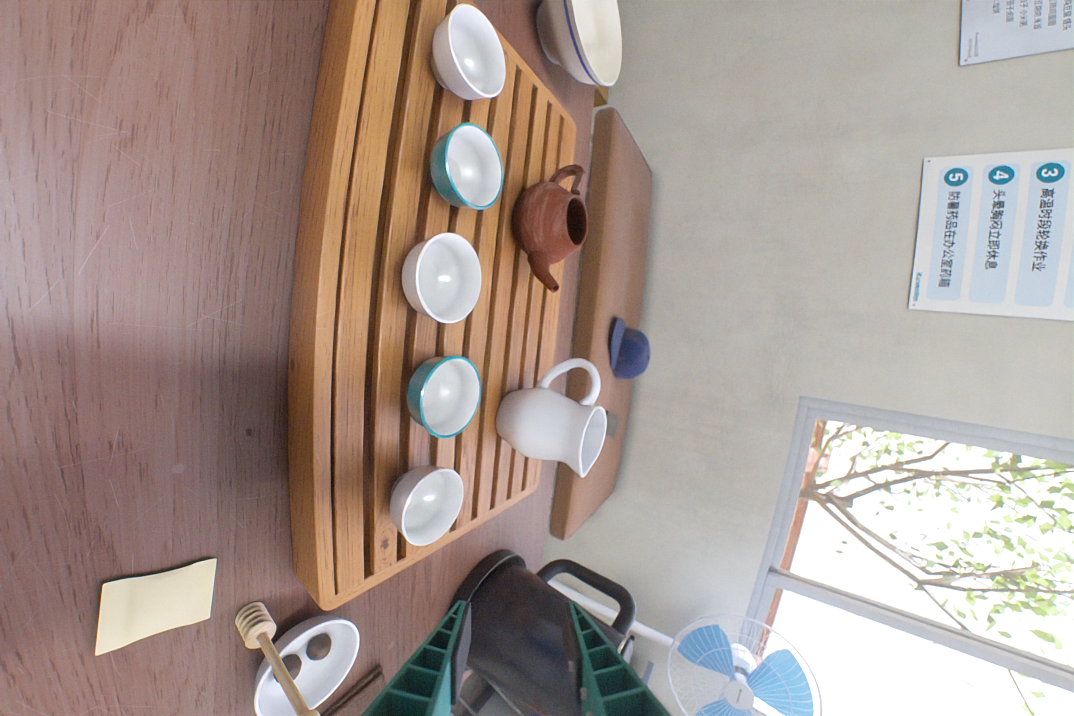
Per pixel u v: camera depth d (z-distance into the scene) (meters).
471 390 0.275
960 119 0.727
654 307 1.254
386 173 0.258
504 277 0.336
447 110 0.245
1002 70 0.670
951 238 0.753
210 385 0.186
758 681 0.769
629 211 1.027
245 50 0.171
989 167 0.699
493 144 0.243
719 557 1.116
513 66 0.298
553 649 0.357
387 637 0.328
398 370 0.247
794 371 0.994
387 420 0.244
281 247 0.210
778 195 1.001
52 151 0.120
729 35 1.047
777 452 1.021
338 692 0.282
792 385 0.997
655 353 1.256
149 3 0.134
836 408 0.968
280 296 0.215
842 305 0.914
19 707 0.123
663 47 1.182
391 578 0.326
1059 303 0.635
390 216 0.224
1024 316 0.674
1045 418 0.655
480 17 0.213
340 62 0.184
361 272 0.212
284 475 0.230
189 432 0.179
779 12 0.954
